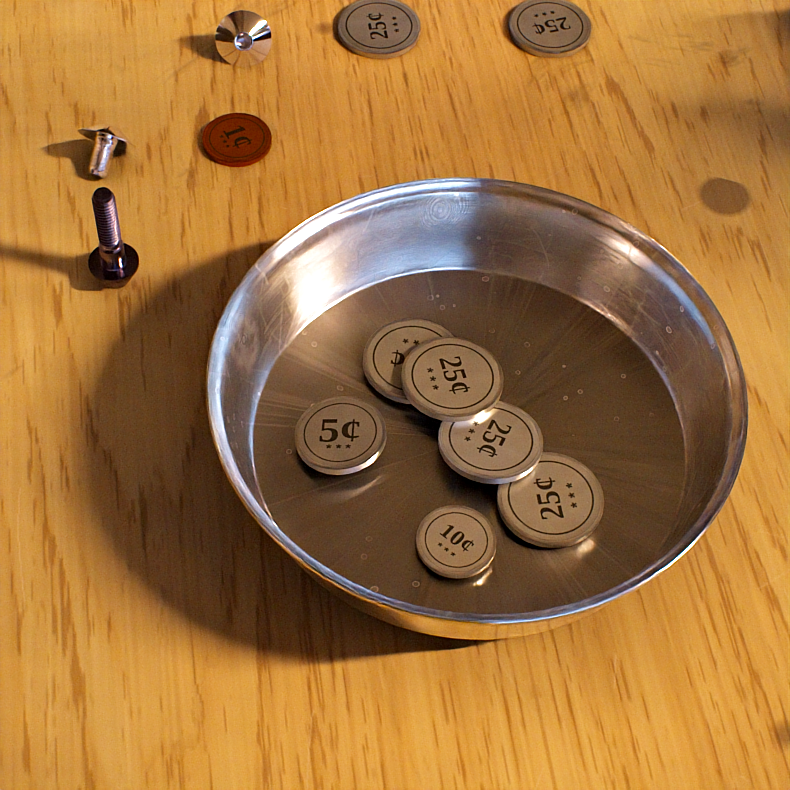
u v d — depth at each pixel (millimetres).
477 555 349
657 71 457
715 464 349
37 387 386
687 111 448
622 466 367
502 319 391
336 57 455
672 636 353
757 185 432
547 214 385
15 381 387
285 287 376
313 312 388
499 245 394
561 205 383
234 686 342
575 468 362
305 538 353
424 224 389
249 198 423
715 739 339
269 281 370
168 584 356
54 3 464
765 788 333
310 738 336
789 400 391
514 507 356
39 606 352
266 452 366
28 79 446
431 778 332
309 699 341
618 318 390
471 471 357
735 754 337
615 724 340
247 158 429
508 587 348
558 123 443
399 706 341
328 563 350
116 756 332
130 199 422
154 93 445
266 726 337
